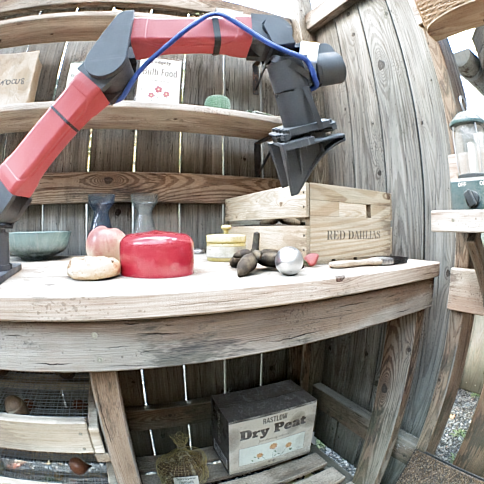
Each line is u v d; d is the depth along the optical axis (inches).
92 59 13.51
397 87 28.33
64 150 31.48
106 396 13.54
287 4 41.74
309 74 15.90
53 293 11.80
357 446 33.60
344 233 24.13
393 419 23.57
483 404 21.55
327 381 41.38
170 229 37.05
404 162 29.13
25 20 21.29
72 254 32.50
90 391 17.27
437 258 25.73
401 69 27.17
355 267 20.99
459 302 20.09
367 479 24.75
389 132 30.62
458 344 20.46
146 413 34.75
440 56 19.63
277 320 16.30
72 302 11.93
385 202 26.30
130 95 34.15
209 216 38.86
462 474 15.38
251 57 17.23
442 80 20.24
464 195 14.80
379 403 25.69
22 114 23.00
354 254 24.72
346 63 35.43
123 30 13.63
